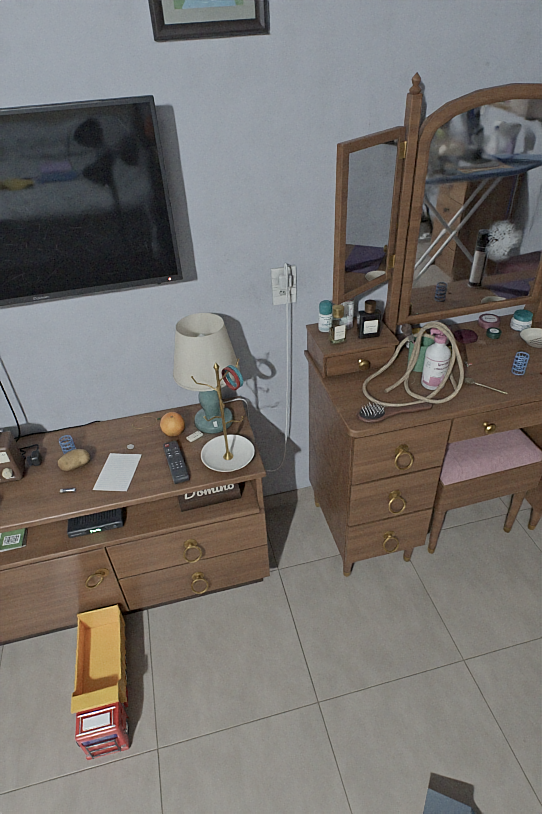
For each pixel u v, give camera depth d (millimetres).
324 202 1520
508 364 1679
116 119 1179
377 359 1656
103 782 1498
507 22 1355
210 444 1631
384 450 1543
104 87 1229
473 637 1778
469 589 1916
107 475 1567
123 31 1176
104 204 1278
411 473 1639
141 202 1295
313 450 2006
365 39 1300
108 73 1215
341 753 1529
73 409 1728
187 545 1668
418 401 1537
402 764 1502
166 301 1583
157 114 1288
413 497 1712
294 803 1442
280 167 1432
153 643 1808
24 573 1569
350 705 1629
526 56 1416
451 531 2116
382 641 1780
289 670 1719
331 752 1533
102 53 1190
